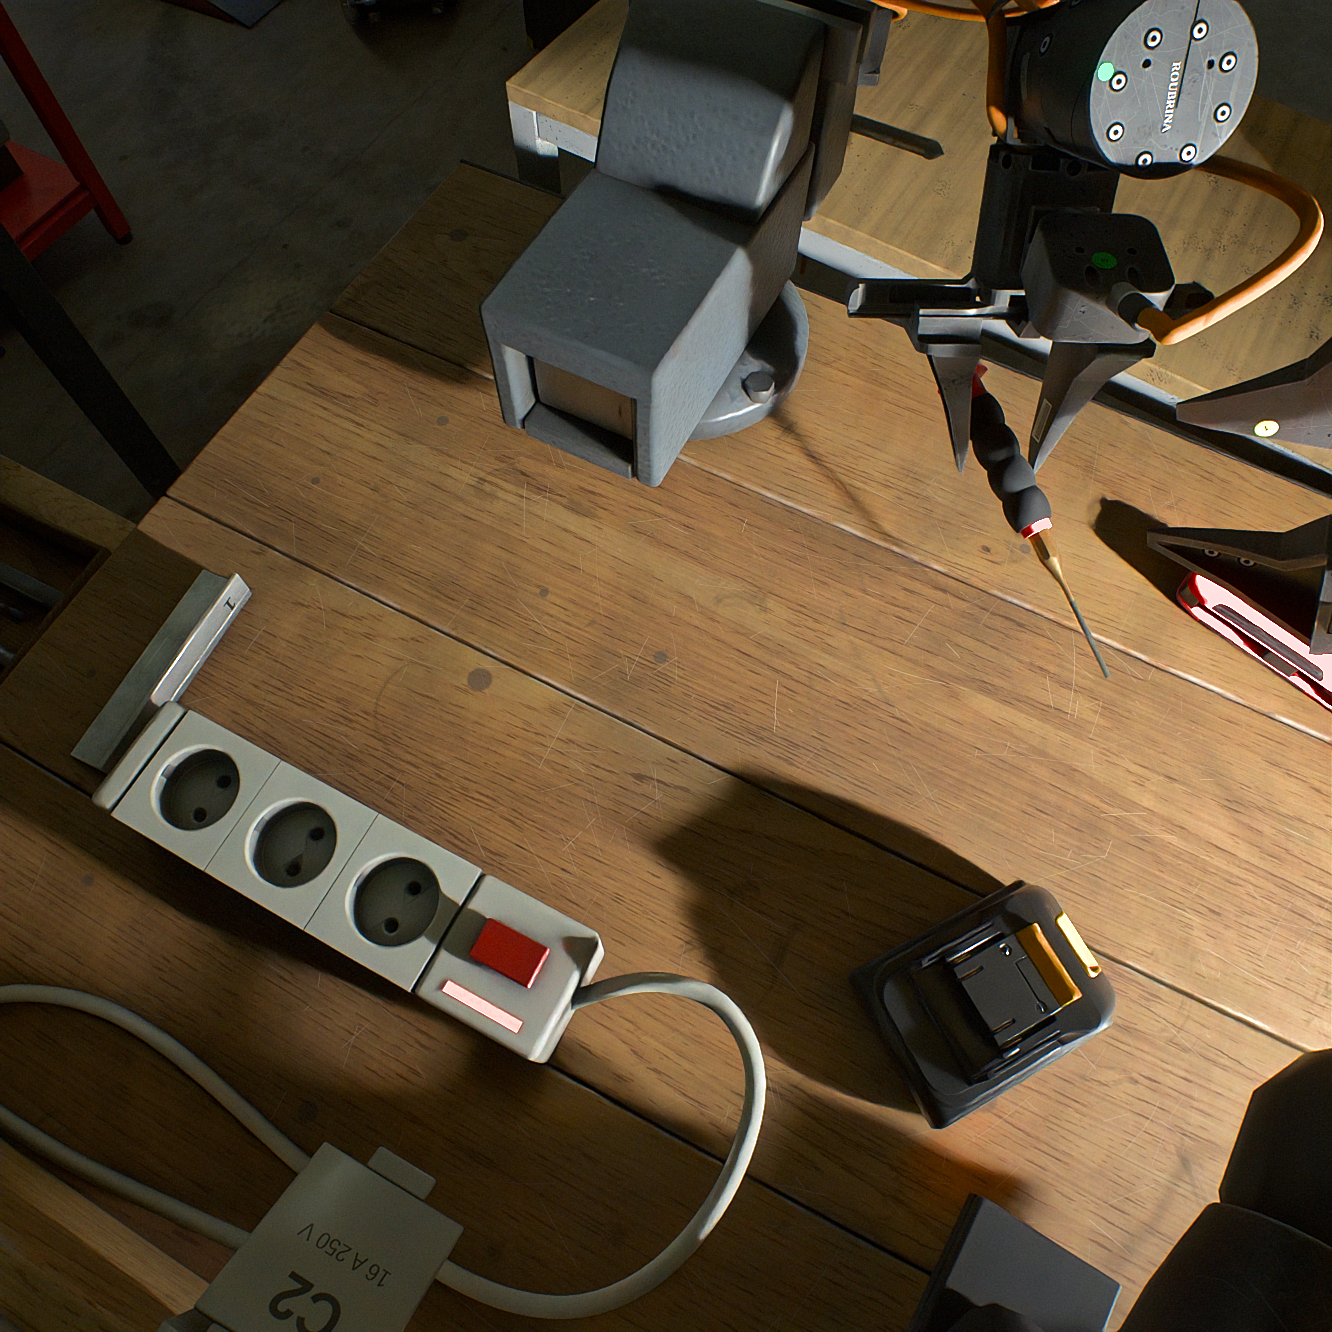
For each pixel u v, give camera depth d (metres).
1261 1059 0.430
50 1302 0.316
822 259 0.709
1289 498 0.563
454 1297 0.387
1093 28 0.321
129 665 0.506
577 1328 0.383
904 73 0.749
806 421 0.581
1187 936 0.454
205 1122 0.413
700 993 0.382
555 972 0.396
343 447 0.568
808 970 0.446
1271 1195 0.218
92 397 1.035
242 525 0.544
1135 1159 0.412
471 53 2.140
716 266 0.468
